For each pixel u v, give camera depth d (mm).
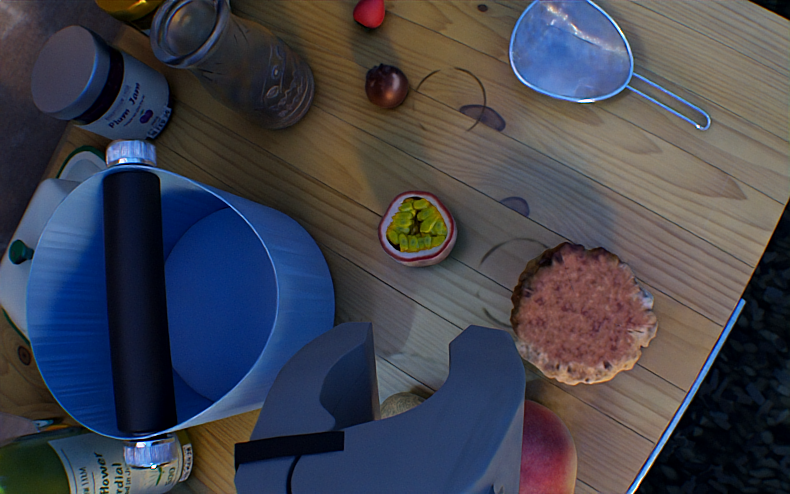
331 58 474
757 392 1133
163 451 323
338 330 236
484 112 435
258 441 161
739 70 389
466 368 196
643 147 402
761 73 384
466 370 194
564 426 352
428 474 149
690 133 394
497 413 171
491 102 435
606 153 408
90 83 410
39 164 593
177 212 449
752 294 1163
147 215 344
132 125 473
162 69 520
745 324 1159
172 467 426
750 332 1154
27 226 465
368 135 457
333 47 475
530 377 404
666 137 398
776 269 1154
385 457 156
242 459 155
